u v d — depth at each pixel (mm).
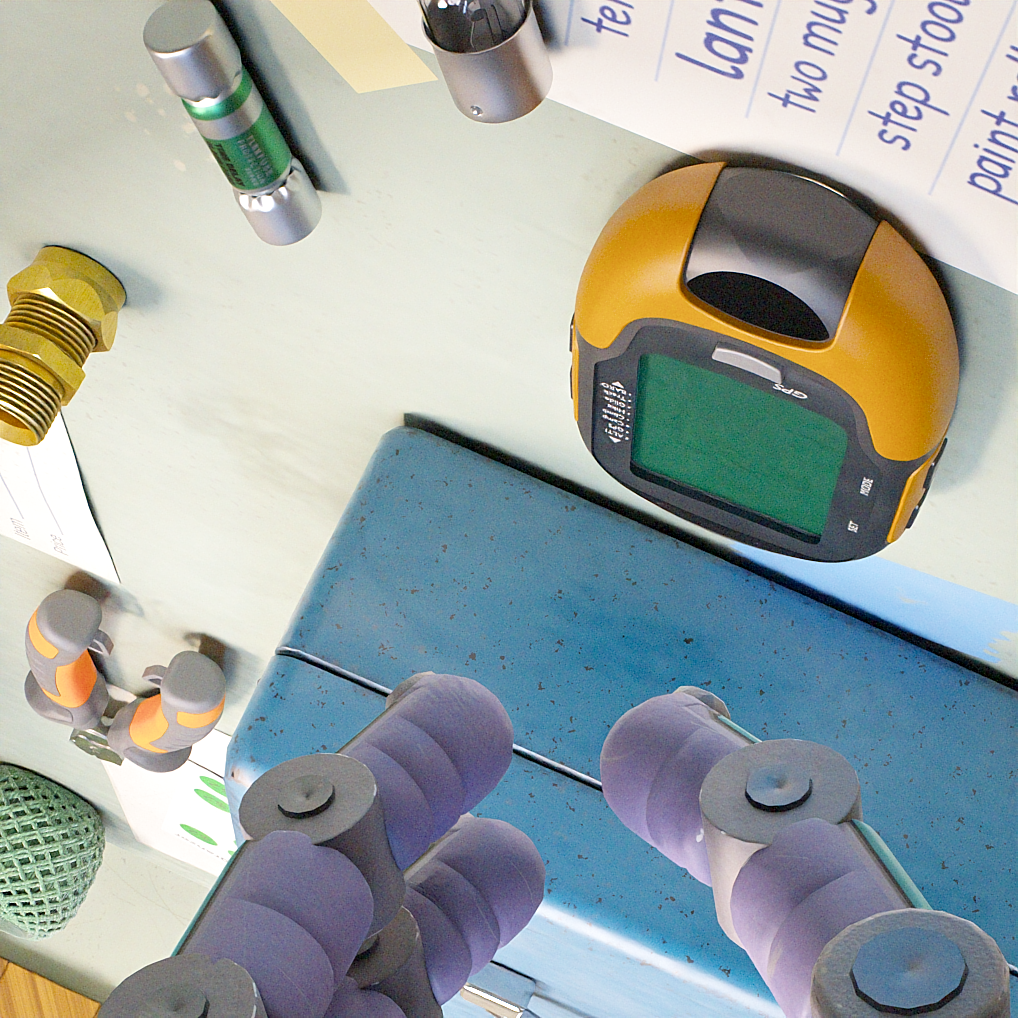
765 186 310
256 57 345
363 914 158
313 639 438
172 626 671
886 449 338
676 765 167
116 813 982
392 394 448
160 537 596
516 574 443
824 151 306
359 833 158
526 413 430
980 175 296
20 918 962
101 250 439
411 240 383
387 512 445
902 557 419
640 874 431
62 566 660
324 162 369
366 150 360
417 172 360
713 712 172
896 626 450
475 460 449
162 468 545
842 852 155
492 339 406
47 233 441
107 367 497
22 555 666
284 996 149
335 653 437
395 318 415
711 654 442
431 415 450
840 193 314
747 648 443
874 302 310
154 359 481
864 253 309
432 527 444
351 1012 165
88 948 1126
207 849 962
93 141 395
